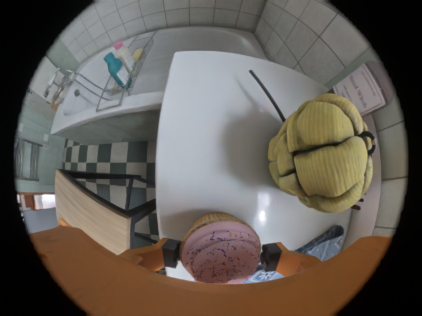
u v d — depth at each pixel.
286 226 0.107
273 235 0.105
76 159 0.803
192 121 0.113
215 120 0.115
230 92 0.121
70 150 0.801
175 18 0.371
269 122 0.120
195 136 0.111
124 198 0.824
